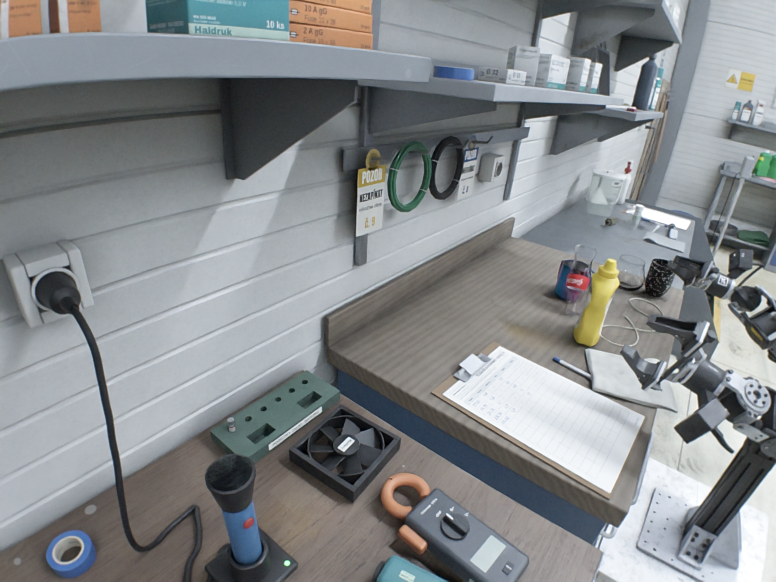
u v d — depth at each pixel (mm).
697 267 932
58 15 271
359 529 531
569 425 689
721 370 604
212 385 651
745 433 577
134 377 535
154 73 222
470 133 998
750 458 770
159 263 514
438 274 1126
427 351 852
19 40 164
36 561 429
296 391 719
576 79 969
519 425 683
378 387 783
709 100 4212
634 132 3159
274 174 609
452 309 1010
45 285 365
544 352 880
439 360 829
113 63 203
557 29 1262
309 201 684
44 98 353
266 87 463
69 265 393
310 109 434
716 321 2527
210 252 571
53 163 381
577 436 668
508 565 466
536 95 598
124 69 209
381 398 805
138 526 499
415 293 1057
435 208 1026
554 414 711
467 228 1218
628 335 964
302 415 671
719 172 3997
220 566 458
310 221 703
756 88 3882
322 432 660
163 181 482
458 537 493
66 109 373
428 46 787
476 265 1252
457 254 1181
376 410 828
